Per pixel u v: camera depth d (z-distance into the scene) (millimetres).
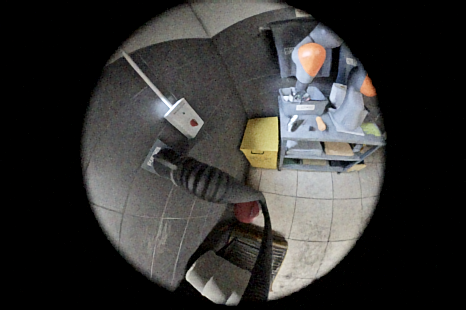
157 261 152
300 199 875
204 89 512
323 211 627
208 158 602
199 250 443
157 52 184
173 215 339
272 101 914
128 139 189
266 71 636
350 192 498
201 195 145
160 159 148
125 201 154
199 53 398
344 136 327
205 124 559
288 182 1077
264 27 238
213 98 604
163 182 321
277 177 1192
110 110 109
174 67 293
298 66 241
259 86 806
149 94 233
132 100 177
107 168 113
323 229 498
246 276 244
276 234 758
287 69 448
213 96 602
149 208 238
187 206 429
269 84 746
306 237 559
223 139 758
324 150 631
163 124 317
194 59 382
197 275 220
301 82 306
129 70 120
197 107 484
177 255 274
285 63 409
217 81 621
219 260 385
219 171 176
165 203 314
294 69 438
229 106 818
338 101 383
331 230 425
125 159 179
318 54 129
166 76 275
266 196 1113
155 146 278
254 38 389
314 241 473
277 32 236
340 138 341
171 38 201
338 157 518
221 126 722
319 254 320
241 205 824
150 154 260
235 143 966
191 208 453
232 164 924
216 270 278
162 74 254
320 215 622
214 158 661
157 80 244
